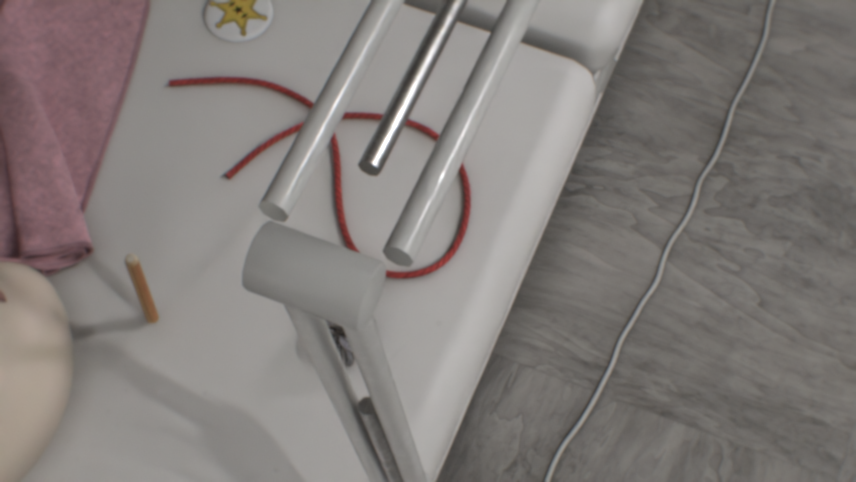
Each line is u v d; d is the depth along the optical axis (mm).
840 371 1888
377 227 1274
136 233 1275
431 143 1307
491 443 1856
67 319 1234
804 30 2099
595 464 1843
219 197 1288
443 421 1213
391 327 1236
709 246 1963
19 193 1275
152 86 1335
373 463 855
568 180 2006
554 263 1956
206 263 1262
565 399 1878
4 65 1325
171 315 1243
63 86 1334
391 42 1351
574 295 1937
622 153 2022
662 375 1889
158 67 1343
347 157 1303
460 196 1285
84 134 1313
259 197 1288
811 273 1945
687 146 2025
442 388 1217
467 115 596
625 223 1979
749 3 2119
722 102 2053
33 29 1356
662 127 2038
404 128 1314
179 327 1238
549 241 1969
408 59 1343
